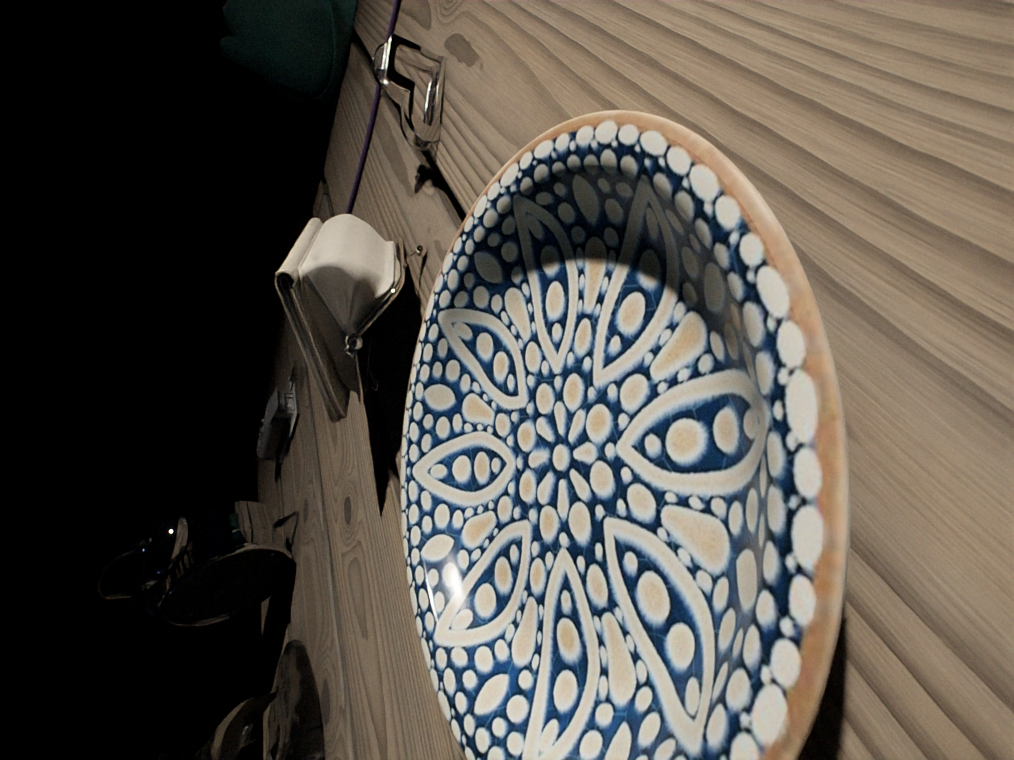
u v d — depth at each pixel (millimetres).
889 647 96
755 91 131
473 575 205
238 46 501
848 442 105
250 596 495
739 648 97
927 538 93
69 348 1701
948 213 96
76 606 1369
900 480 97
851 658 101
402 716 265
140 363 1818
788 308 91
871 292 105
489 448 211
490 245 198
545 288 190
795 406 89
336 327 263
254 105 3109
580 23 198
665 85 157
